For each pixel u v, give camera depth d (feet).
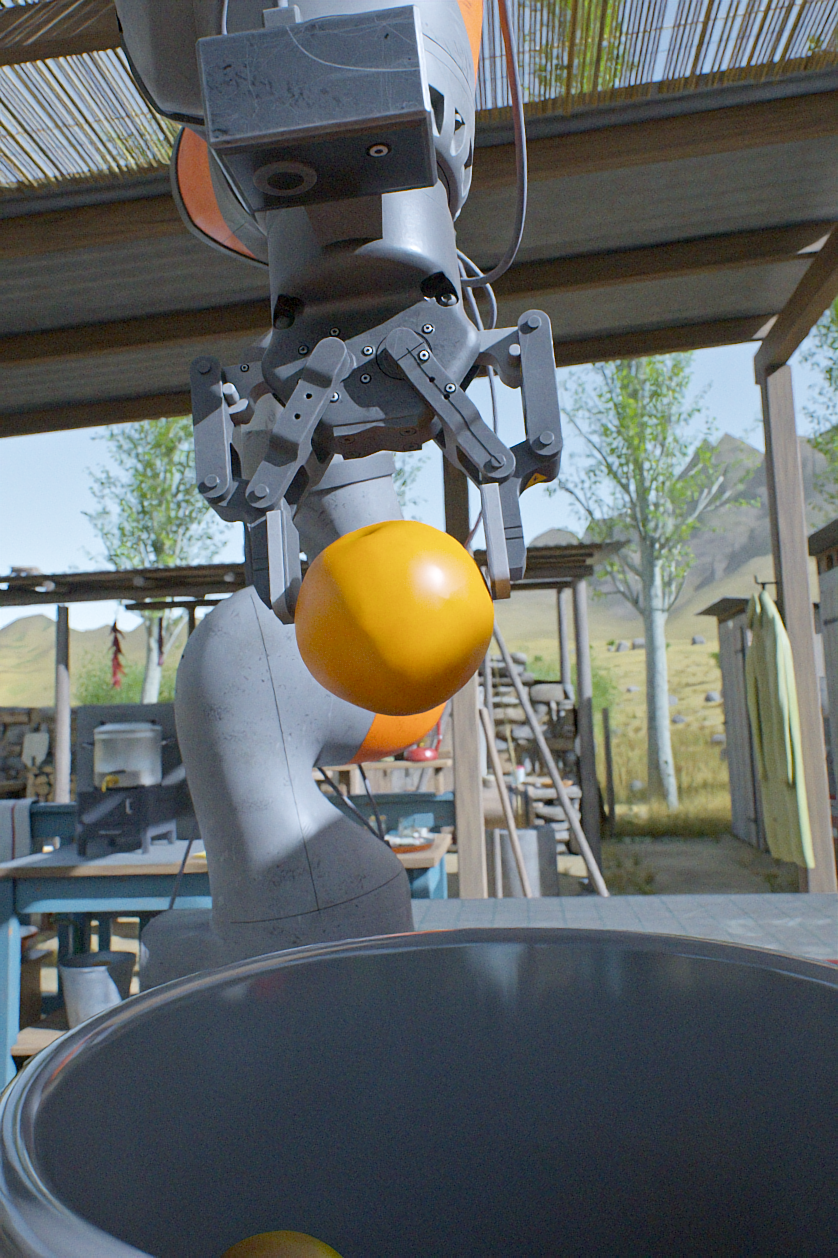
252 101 0.873
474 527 2.722
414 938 1.597
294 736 2.414
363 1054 1.510
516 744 28.449
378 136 0.890
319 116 0.869
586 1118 1.501
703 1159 1.400
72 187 7.726
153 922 2.559
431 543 0.996
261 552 1.076
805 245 9.395
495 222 8.852
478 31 1.273
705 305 11.100
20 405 12.223
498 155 7.619
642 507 37.361
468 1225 1.481
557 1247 1.466
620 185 8.468
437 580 0.969
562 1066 1.531
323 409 1.097
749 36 6.696
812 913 5.312
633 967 1.528
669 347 11.573
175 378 11.914
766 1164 1.330
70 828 11.689
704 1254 1.371
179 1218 1.228
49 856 10.331
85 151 7.292
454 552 1.011
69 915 11.597
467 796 11.088
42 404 12.365
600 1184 1.470
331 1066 1.480
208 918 2.564
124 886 9.587
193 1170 1.271
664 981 1.496
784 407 11.182
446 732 28.571
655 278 9.621
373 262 1.074
